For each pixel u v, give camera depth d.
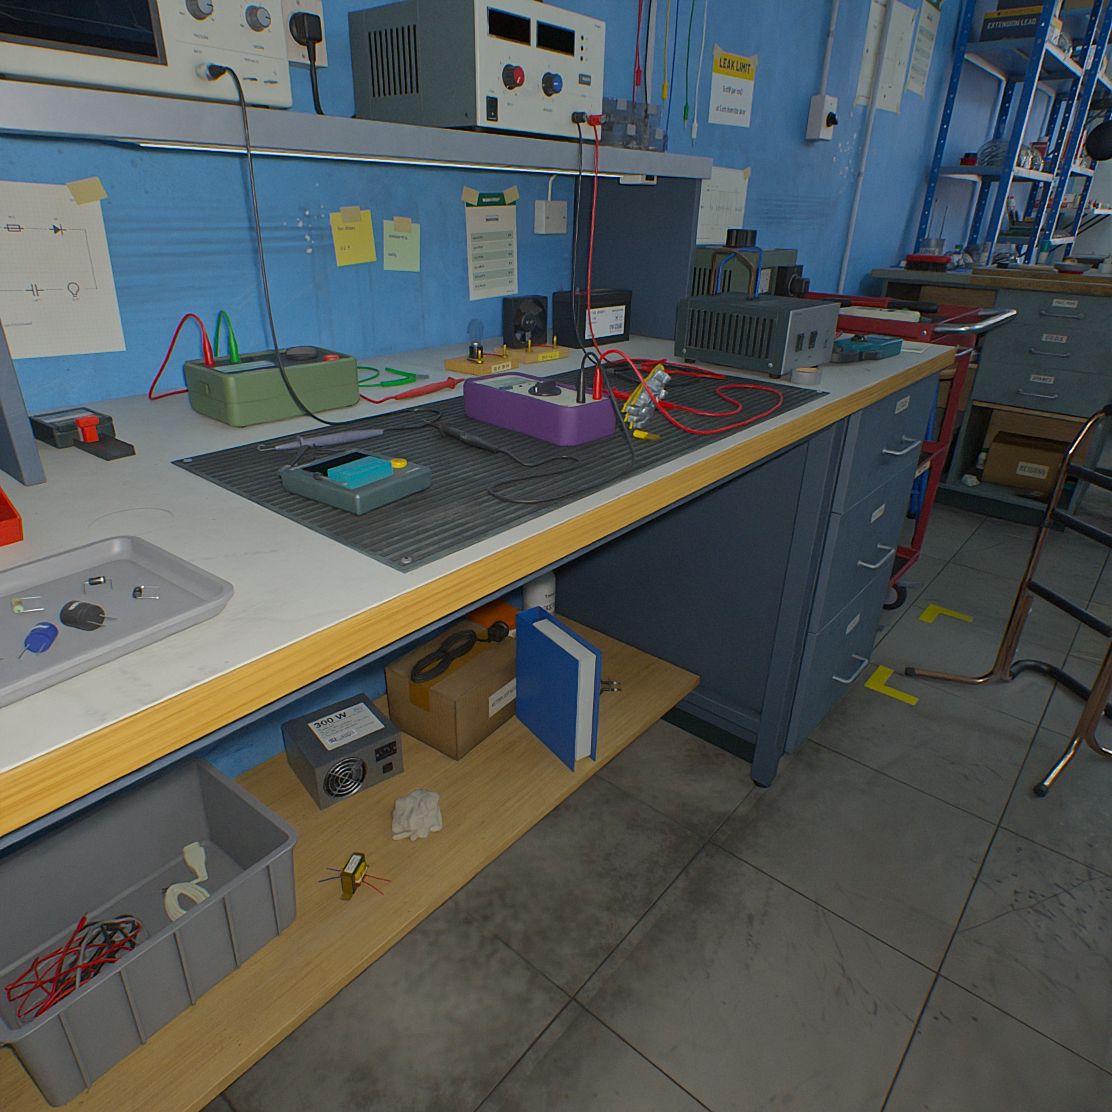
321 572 0.537
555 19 0.980
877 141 2.607
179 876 1.075
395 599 0.505
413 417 0.910
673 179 1.367
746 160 1.988
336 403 0.935
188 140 0.680
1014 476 2.888
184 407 0.938
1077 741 1.593
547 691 1.302
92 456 0.758
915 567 2.462
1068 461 1.577
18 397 0.650
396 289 1.261
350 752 1.200
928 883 1.307
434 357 1.267
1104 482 1.491
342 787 1.242
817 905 1.262
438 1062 1.018
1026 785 1.536
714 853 1.358
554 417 0.808
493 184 1.354
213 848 1.121
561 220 1.477
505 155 0.968
